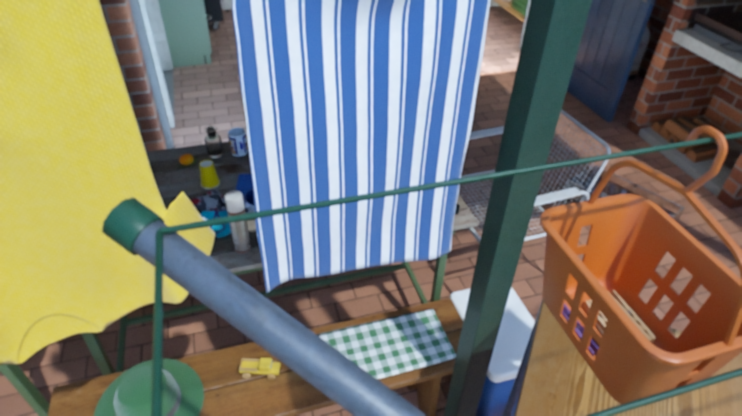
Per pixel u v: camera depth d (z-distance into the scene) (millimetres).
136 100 3147
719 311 503
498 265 1321
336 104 954
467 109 1042
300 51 873
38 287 989
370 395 295
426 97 992
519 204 1203
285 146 970
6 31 712
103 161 882
